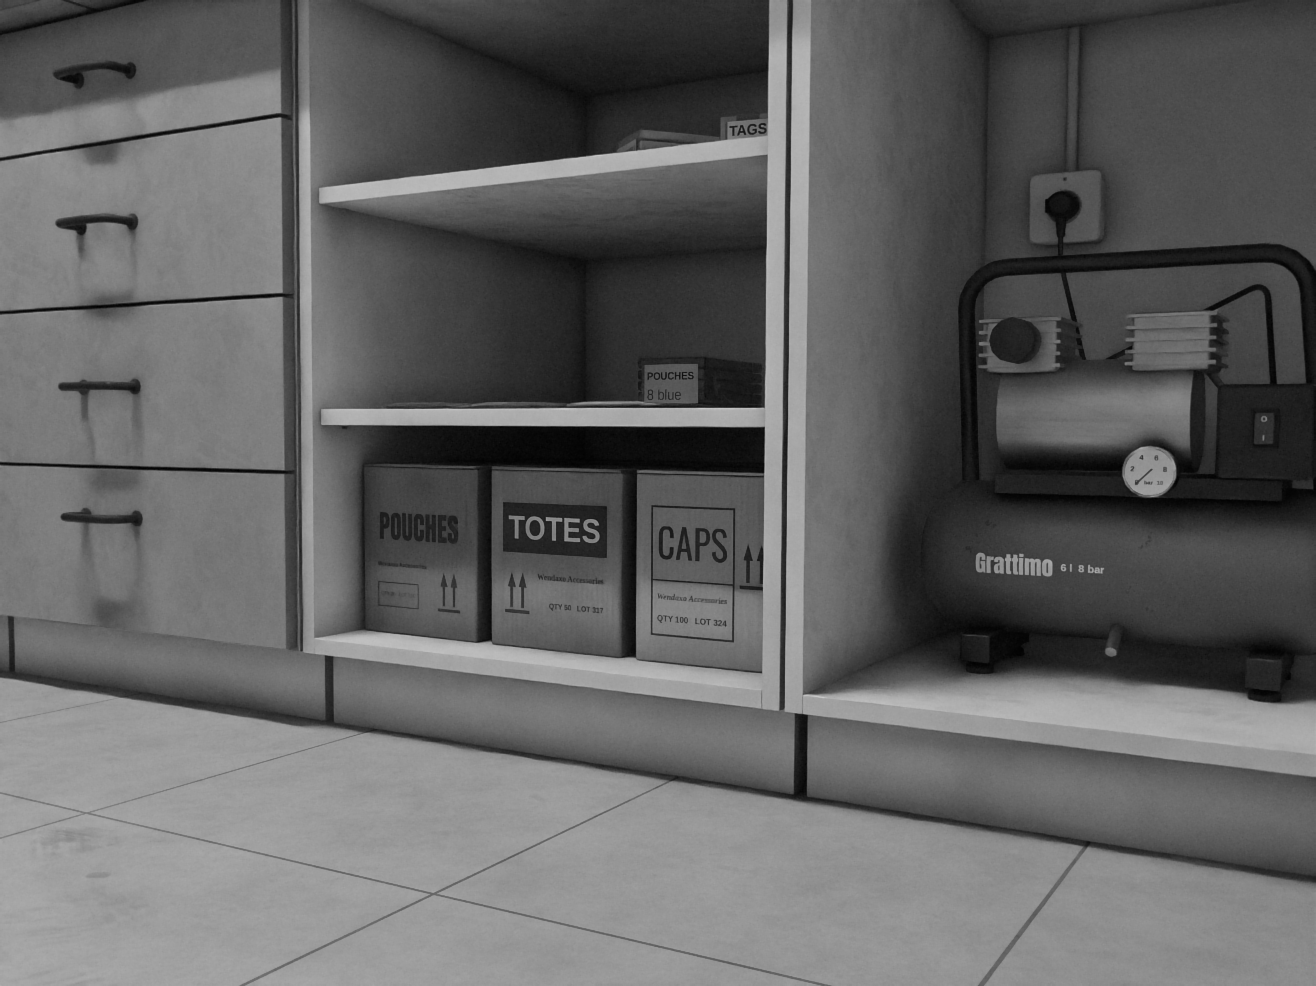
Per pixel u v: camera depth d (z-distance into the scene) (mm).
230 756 1378
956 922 925
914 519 1448
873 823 1157
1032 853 1077
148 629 1598
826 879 1012
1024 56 1623
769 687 1203
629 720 1333
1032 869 1038
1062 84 1601
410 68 1600
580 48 1694
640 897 971
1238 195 1509
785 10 1166
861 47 1263
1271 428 1142
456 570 1470
